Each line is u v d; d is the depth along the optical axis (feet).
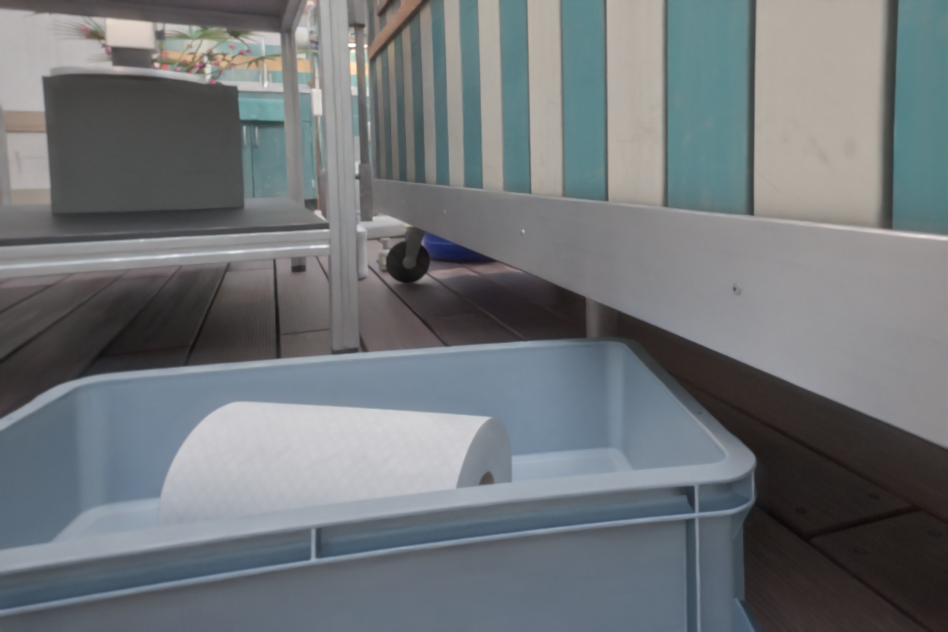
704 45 1.516
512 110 2.743
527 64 2.576
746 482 1.522
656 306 1.691
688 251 1.550
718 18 1.467
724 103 1.456
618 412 2.550
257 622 1.369
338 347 3.805
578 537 1.469
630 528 1.488
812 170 1.229
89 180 4.916
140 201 5.041
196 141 5.163
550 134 2.376
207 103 5.181
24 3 6.141
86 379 2.277
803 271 1.218
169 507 1.745
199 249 3.529
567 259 2.201
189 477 1.754
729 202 1.452
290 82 7.036
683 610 1.528
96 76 8.375
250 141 16.415
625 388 2.500
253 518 1.345
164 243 3.440
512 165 2.770
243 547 1.349
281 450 1.742
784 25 1.284
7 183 16.126
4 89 16.289
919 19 1.028
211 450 1.782
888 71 1.094
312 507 1.374
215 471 1.745
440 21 3.811
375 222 10.645
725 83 1.451
